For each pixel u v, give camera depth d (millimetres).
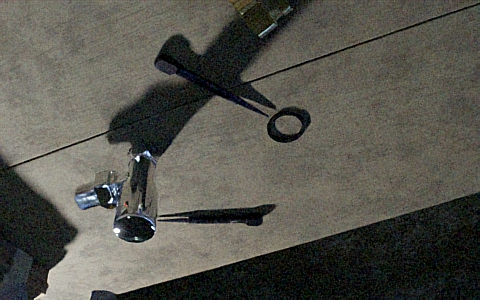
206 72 359
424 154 431
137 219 339
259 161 423
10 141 389
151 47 342
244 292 2003
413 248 1881
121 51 343
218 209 461
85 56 343
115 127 388
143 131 393
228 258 514
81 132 388
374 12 335
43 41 333
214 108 382
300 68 363
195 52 348
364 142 417
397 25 343
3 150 395
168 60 343
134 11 323
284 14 301
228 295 2010
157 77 359
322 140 412
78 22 326
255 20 294
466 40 355
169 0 320
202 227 477
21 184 423
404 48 357
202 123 392
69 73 352
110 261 504
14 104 366
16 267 465
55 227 464
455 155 435
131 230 346
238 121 393
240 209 463
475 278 2069
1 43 331
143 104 375
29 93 360
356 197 463
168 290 1957
